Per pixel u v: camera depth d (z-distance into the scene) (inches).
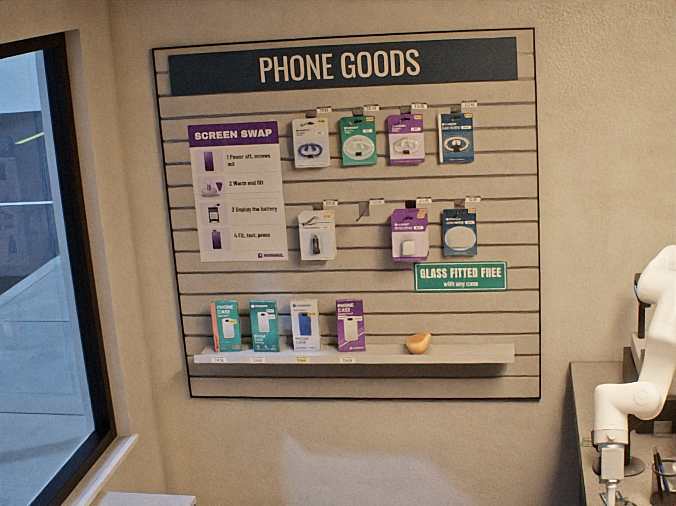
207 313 137.71
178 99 130.03
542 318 130.92
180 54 128.32
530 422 135.20
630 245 126.34
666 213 124.45
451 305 131.68
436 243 129.72
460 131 124.03
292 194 131.06
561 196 126.12
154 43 129.24
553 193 126.18
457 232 127.40
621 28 119.18
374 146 126.28
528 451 136.43
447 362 127.30
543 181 125.98
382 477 141.13
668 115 121.09
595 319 129.77
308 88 127.27
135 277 137.69
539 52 121.66
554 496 137.68
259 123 129.10
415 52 122.95
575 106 122.74
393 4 122.97
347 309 131.15
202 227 134.25
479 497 139.57
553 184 125.87
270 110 128.45
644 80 120.43
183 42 128.58
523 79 122.55
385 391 136.57
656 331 87.95
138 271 138.51
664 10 117.70
